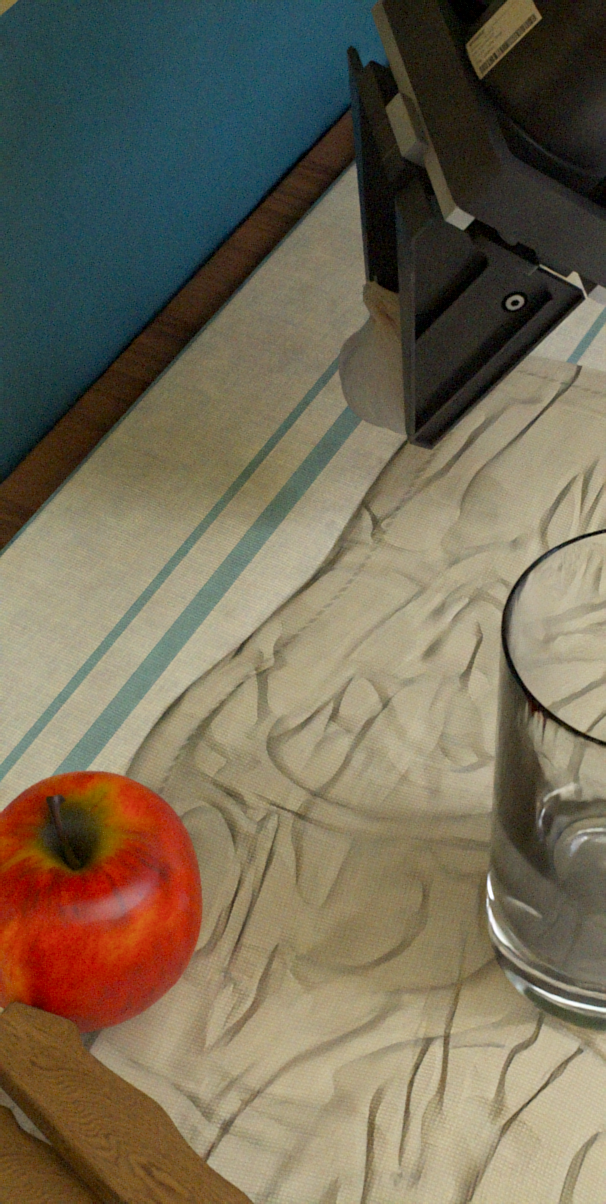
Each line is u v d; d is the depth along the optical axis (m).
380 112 0.629
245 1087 0.585
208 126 0.822
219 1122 0.578
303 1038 0.596
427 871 0.634
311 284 0.820
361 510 0.736
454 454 0.755
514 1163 0.570
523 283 0.648
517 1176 0.568
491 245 0.617
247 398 0.776
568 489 0.743
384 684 0.683
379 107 0.630
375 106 0.632
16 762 0.663
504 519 0.733
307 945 0.617
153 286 0.829
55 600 0.709
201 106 0.811
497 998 0.605
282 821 0.647
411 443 0.687
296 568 0.719
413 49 0.634
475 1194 0.564
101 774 0.584
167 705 0.679
